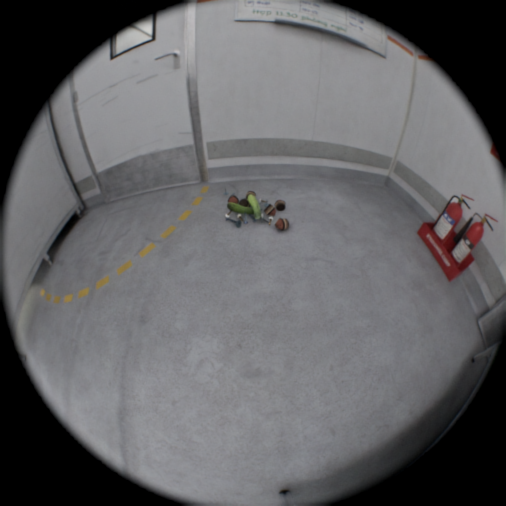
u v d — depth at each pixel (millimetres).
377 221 977
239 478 198
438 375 325
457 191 592
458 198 545
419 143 813
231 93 781
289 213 985
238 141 1050
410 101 678
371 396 365
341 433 295
